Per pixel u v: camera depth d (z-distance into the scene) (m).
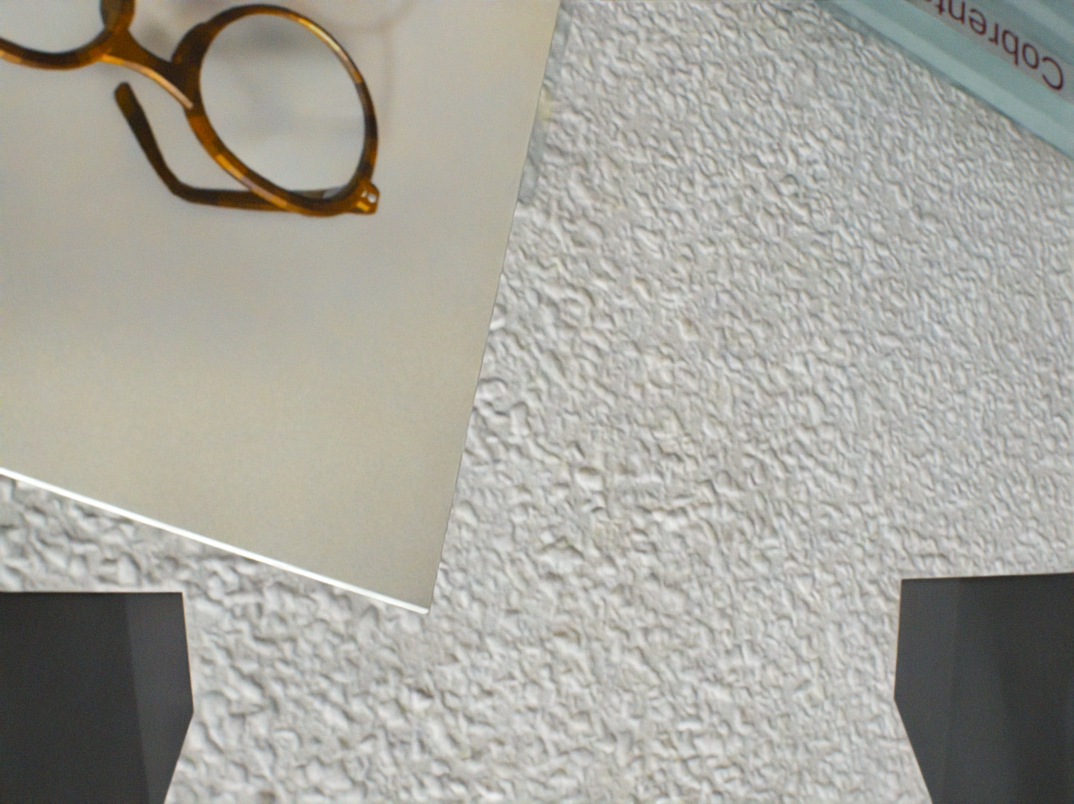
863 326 0.541
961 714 0.094
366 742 0.401
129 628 0.094
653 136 0.508
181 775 0.372
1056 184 0.630
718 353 0.500
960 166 0.596
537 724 0.430
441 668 0.418
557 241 0.476
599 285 0.480
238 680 0.386
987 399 0.570
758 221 0.525
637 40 0.516
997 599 0.088
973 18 0.532
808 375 0.520
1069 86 0.552
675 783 0.451
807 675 0.489
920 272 0.566
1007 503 0.562
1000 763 0.088
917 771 0.505
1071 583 0.078
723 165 0.523
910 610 0.106
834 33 0.573
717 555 0.480
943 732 0.097
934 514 0.539
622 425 0.472
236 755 0.381
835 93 0.565
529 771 0.425
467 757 0.416
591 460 0.463
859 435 0.527
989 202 0.600
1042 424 0.585
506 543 0.439
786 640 0.487
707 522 0.481
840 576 0.507
